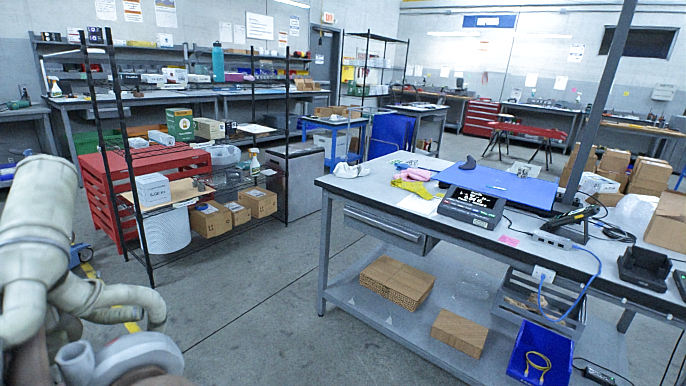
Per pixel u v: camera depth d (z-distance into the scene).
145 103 3.593
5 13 2.946
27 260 0.504
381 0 7.758
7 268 0.491
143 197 1.852
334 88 7.347
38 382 0.435
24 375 0.439
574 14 6.297
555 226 1.156
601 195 1.430
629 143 6.274
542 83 6.959
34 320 0.478
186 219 2.133
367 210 1.429
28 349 0.480
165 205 1.919
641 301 0.858
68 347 0.529
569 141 6.918
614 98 6.247
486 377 1.312
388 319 1.598
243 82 2.153
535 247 1.054
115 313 0.814
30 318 0.474
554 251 1.036
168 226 2.008
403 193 1.442
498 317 1.654
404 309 1.673
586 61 6.377
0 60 3.015
